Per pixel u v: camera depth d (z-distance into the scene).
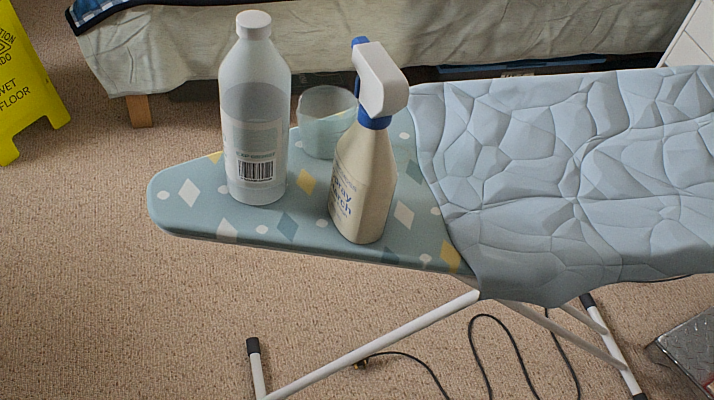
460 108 0.986
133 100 2.012
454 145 0.932
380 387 1.598
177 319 1.675
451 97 0.999
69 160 2.002
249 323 1.684
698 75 1.085
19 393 1.516
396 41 1.960
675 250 0.831
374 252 0.799
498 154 0.926
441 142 0.933
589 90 1.038
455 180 0.886
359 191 0.719
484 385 1.623
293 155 0.895
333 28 1.894
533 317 1.244
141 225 1.862
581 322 1.765
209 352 1.623
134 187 1.952
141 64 1.829
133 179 1.972
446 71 2.193
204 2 1.734
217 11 1.785
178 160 2.038
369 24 1.907
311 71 1.998
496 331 1.726
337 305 1.739
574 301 1.808
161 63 1.821
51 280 1.722
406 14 1.907
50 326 1.635
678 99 1.042
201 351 1.623
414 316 1.736
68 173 1.968
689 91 1.058
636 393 1.614
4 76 1.844
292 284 1.771
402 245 0.808
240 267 1.794
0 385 1.525
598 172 0.918
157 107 2.188
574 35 2.084
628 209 0.876
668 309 1.815
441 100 0.993
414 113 0.969
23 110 1.939
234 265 1.797
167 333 1.648
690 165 0.940
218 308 1.705
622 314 1.792
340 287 1.777
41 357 1.579
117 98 2.201
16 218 1.844
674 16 2.111
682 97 1.046
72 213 1.871
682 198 0.897
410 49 1.996
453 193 0.870
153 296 1.714
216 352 1.624
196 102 2.219
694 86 1.067
